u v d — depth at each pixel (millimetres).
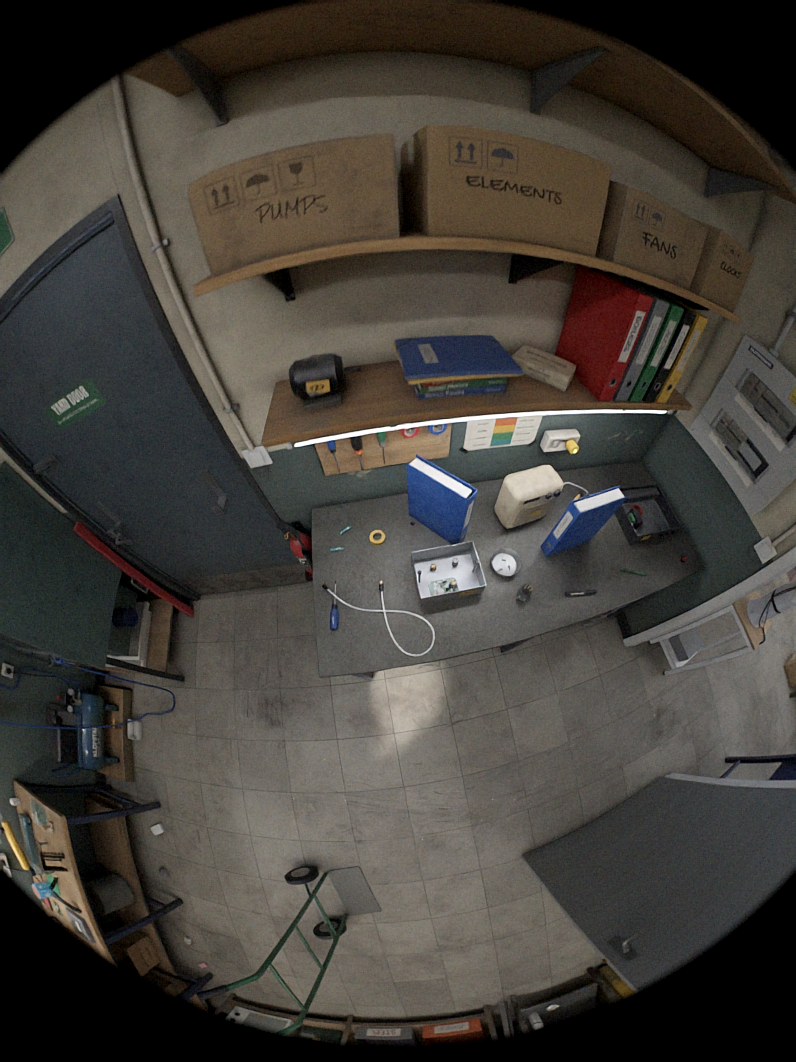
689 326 429
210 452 921
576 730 1325
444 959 481
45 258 195
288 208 257
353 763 1330
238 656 1678
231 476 1039
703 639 1461
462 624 948
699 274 324
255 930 560
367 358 733
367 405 636
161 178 217
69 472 765
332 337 664
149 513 1095
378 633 946
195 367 628
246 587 1888
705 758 975
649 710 1293
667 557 1006
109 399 623
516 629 923
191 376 640
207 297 490
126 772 1064
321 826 1103
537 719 1400
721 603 839
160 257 356
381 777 1282
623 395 625
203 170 243
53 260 227
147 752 1238
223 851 923
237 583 1817
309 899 647
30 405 482
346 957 496
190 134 160
